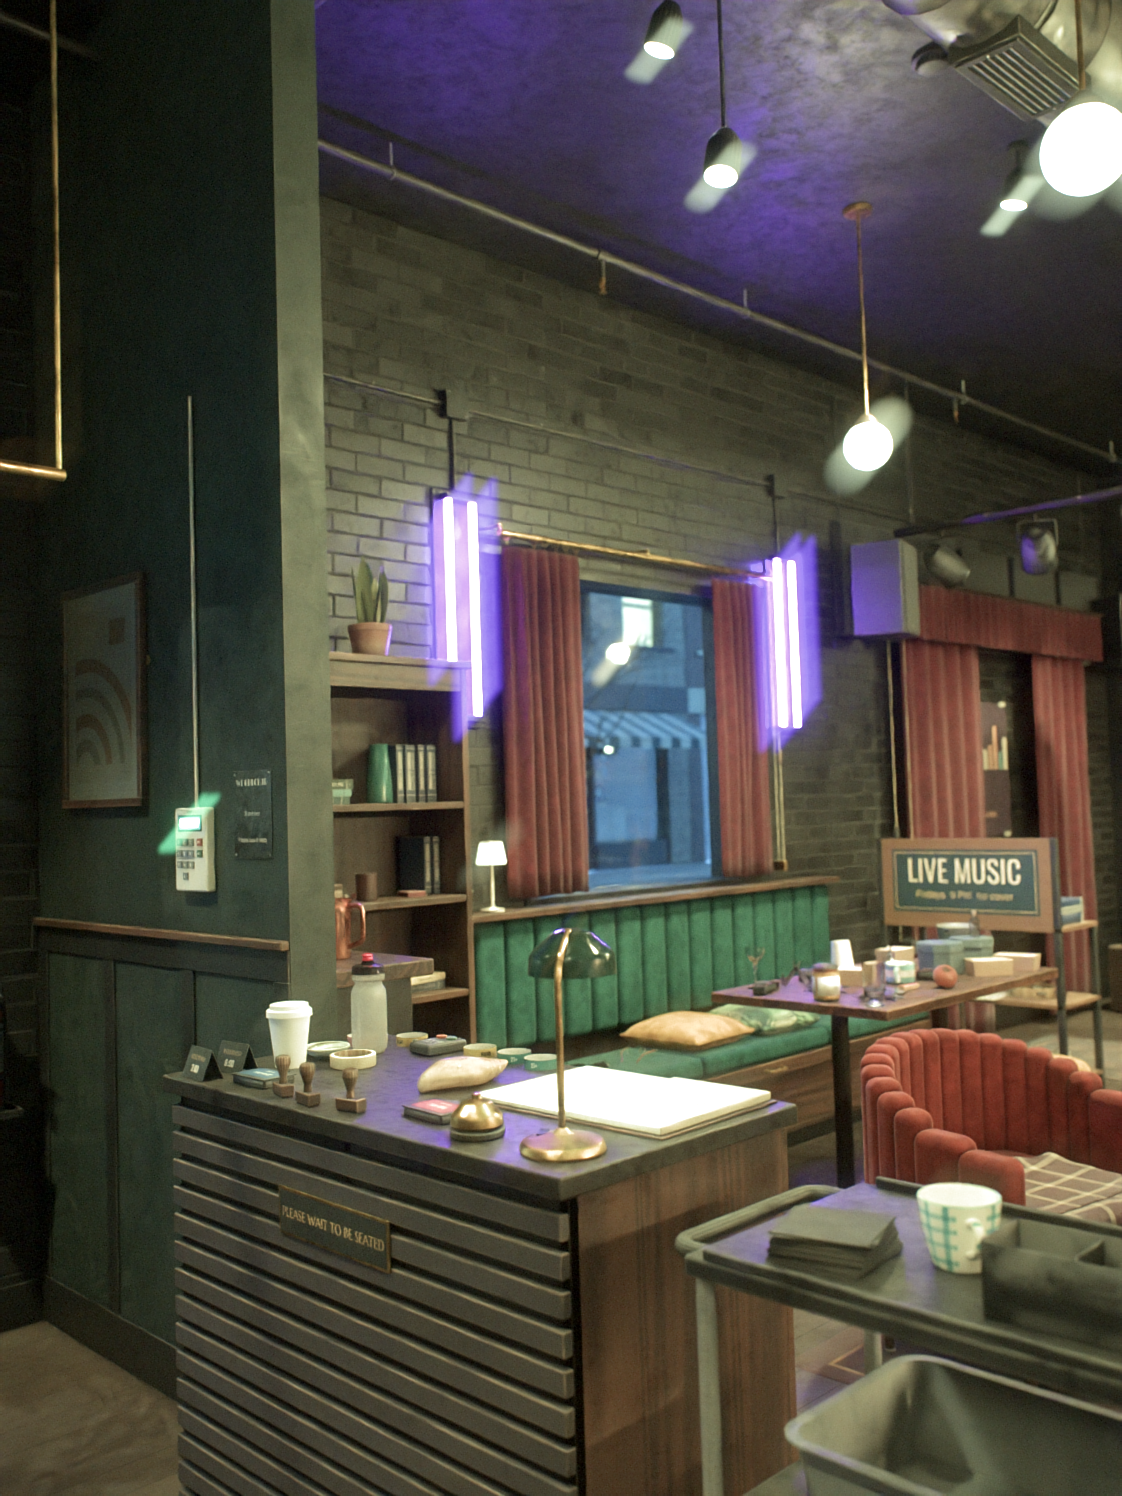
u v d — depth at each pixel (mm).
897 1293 1525
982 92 4077
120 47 3479
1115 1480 1633
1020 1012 7929
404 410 4832
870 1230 1626
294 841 2874
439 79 3911
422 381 4901
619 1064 4781
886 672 7085
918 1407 1816
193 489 3169
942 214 4930
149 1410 3130
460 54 3785
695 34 3721
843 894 6676
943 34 3096
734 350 6281
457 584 4950
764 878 6216
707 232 5024
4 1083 3600
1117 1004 8202
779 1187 2117
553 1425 1776
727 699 5927
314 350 2984
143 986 3327
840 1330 3475
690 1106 2062
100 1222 3482
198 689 3146
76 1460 2897
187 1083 2468
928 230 5067
